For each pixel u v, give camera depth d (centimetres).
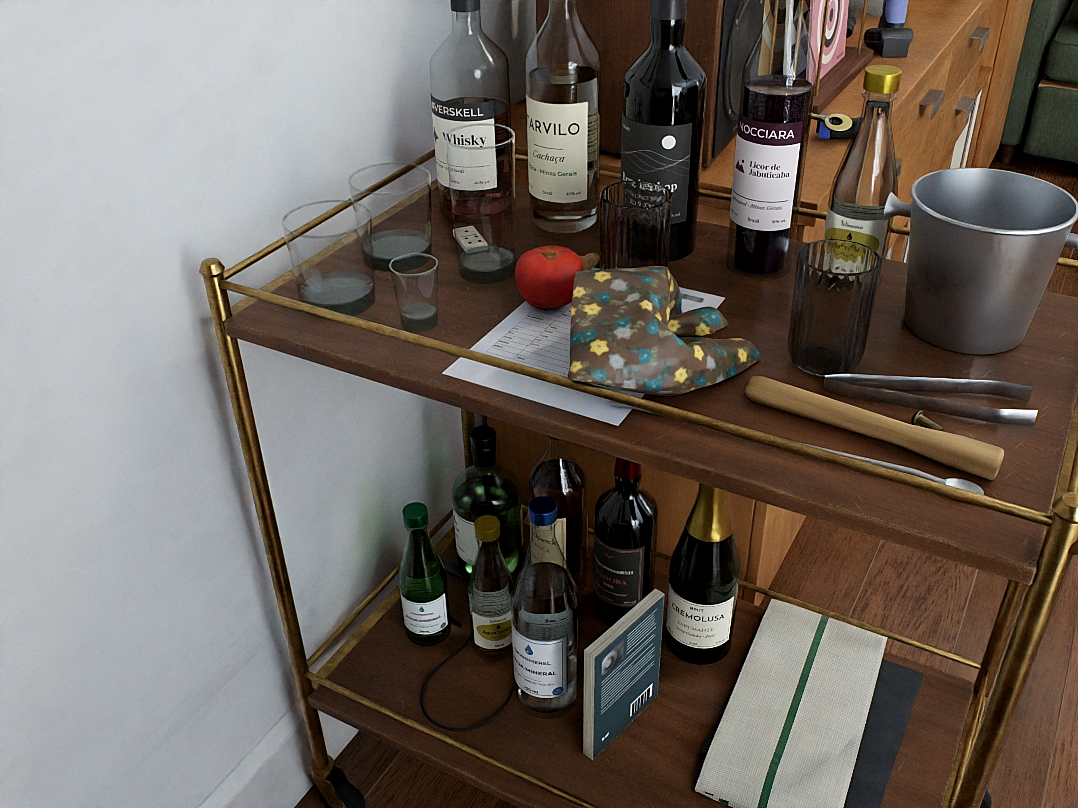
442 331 95.5
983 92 265.1
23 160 83.0
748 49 125.1
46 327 89.1
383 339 94.5
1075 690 156.9
